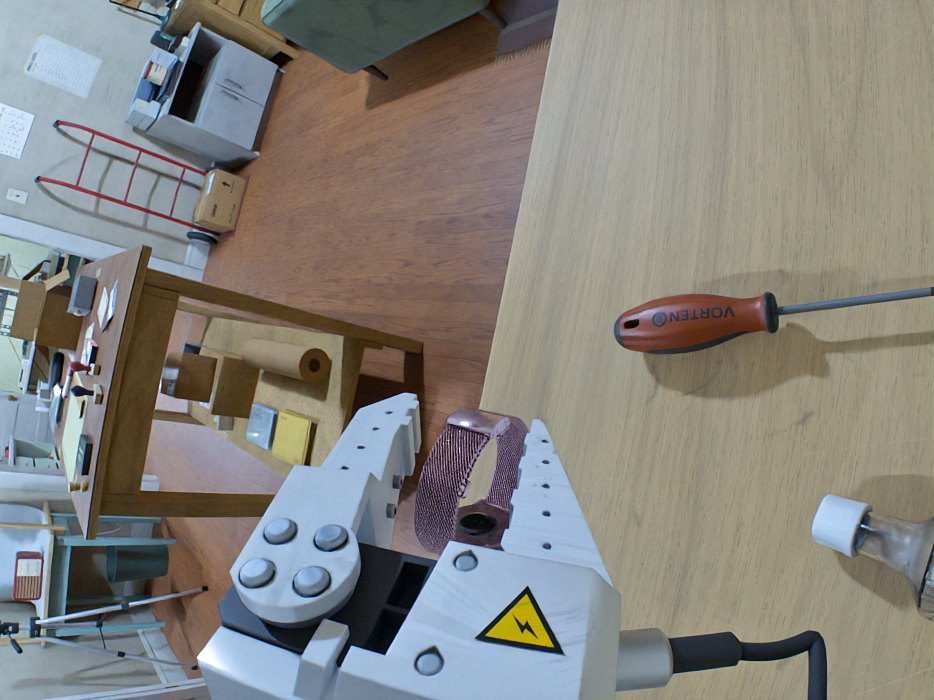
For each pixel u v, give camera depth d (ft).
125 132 9.428
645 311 0.770
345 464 0.405
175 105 9.909
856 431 0.606
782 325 0.699
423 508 0.430
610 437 0.859
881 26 0.638
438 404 5.019
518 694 0.217
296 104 9.200
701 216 0.815
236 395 5.954
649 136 0.909
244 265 9.255
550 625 0.251
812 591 0.602
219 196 9.717
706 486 0.733
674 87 0.888
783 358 0.691
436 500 0.424
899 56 0.618
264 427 5.644
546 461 0.424
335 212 7.200
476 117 5.462
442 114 5.905
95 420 3.388
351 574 0.271
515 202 4.820
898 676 0.504
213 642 0.254
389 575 0.297
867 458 0.590
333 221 7.186
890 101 0.624
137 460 3.439
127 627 8.734
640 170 0.911
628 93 0.957
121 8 8.893
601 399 0.884
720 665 0.279
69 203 8.871
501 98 5.242
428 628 0.250
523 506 0.366
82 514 3.300
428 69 6.320
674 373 0.802
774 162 0.741
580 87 1.045
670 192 0.862
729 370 0.743
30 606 8.615
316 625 0.264
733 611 0.666
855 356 0.623
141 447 3.455
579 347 0.935
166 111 8.523
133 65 9.299
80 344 4.704
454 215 5.391
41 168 8.405
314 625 0.264
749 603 0.654
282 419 5.360
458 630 0.249
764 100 0.765
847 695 0.537
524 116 4.956
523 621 0.253
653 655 0.275
